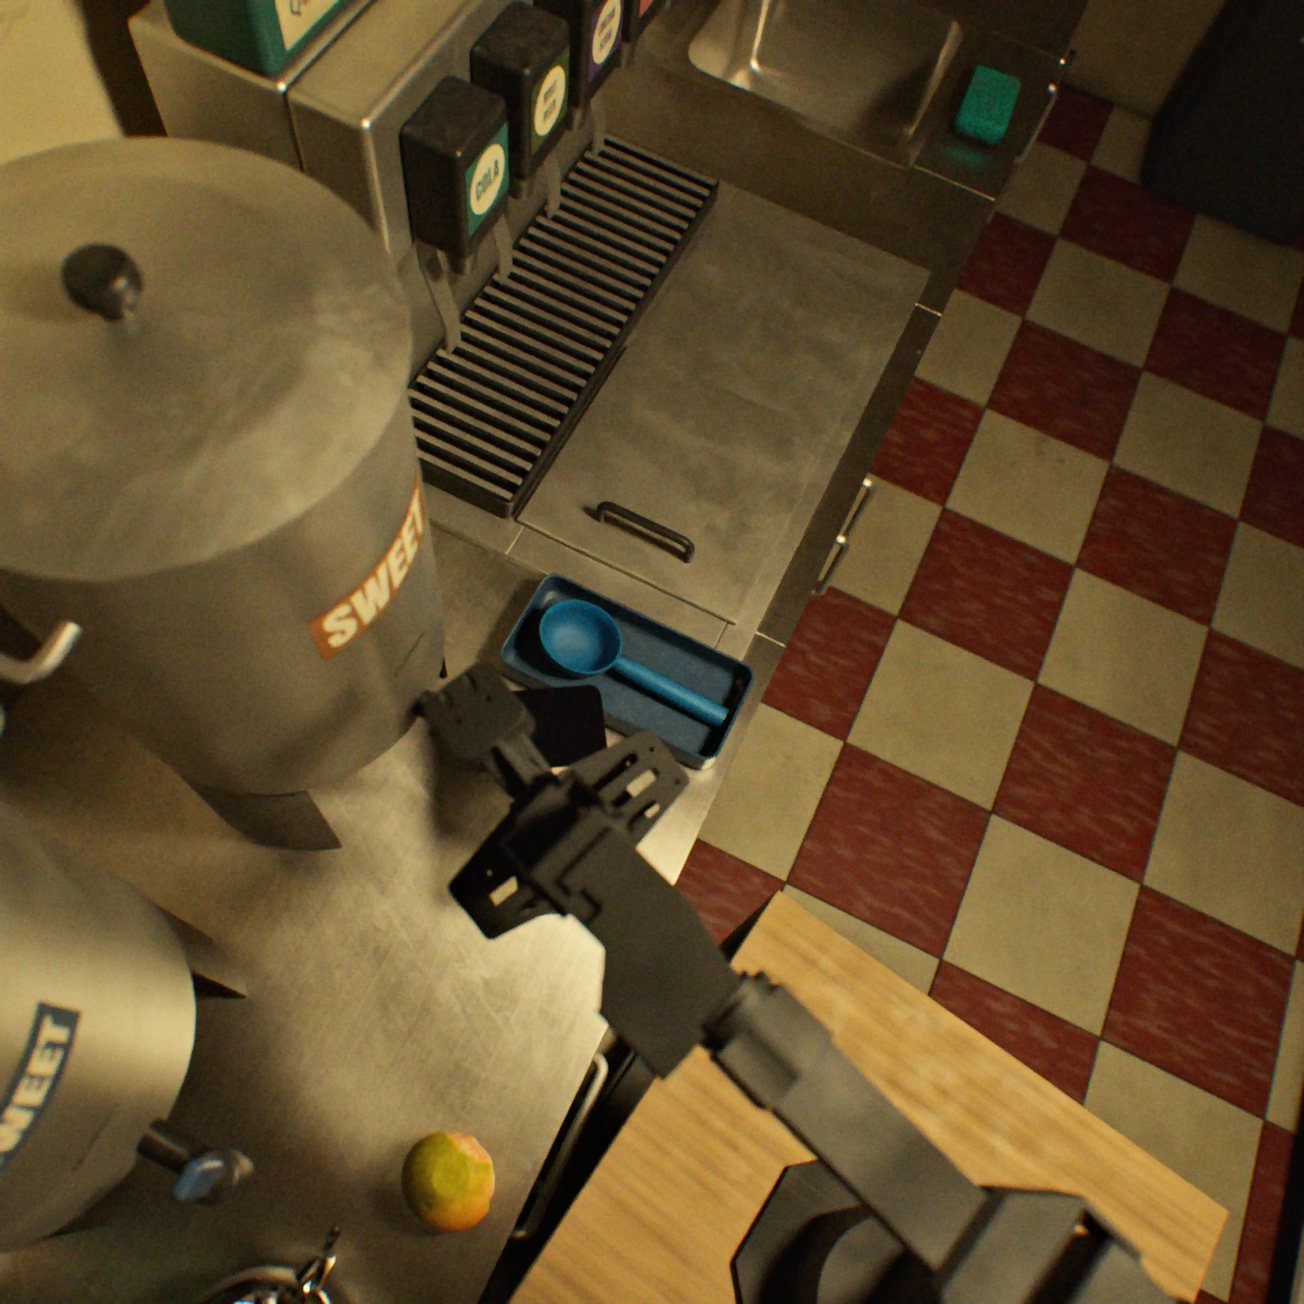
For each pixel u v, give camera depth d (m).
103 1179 0.626
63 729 0.953
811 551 1.115
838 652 2.098
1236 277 2.650
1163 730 2.105
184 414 0.469
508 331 1.134
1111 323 2.540
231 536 0.461
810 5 1.575
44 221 0.504
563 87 0.835
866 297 1.252
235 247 0.509
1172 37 2.677
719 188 1.300
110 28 0.770
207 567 0.476
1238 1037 1.871
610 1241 0.836
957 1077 0.916
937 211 1.342
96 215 0.508
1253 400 2.488
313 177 0.759
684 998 0.476
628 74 1.383
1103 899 1.948
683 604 1.059
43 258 0.494
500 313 1.143
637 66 1.098
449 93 0.749
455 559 1.066
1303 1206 1.739
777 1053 0.474
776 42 1.646
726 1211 0.854
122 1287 0.788
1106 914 1.937
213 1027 0.867
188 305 0.491
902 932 1.883
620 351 1.181
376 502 0.541
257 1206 0.819
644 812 0.630
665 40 1.418
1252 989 1.909
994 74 1.410
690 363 1.183
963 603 2.175
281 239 0.516
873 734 2.034
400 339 0.514
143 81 0.820
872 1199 0.462
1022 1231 0.461
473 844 0.951
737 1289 0.832
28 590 0.484
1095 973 1.890
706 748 1.008
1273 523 2.346
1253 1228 1.745
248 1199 0.820
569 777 0.553
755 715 2.023
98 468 0.454
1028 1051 1.822
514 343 1.162
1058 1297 0.463
